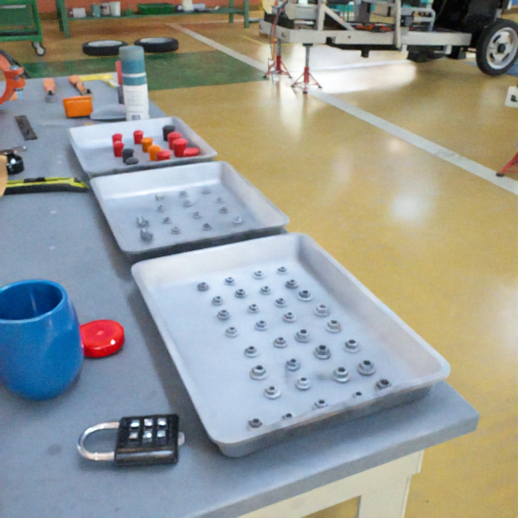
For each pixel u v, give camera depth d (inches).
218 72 208.39
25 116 53.51
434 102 173.78
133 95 49.71
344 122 155.00
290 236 30.20
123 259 30.73
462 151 135.09
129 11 286.87
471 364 68.52
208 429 18.43
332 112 163.49
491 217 103.90
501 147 137.78
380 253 92.02
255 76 203.04
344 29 183.33
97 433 20.10
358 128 150.36
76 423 20.51
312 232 98.29
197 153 42.04
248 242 29.50
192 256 28.39
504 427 59.83
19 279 28.91
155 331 25.23
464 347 71.32
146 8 287.62
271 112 163.10
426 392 21.40
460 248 93.64
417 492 52.83
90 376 22.67
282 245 30.17
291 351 23.96
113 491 18.03
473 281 84.82
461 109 167.10
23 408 21.13
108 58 229.79
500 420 60.69
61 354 20.49
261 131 147.59
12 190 37.91
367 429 20.34
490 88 189.82
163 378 22.59
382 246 94.07
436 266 88.55
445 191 114.19
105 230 33.68
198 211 35.17
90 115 53.14
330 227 99.99
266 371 22.67
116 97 60.41
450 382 65.76
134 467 18.84
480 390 64.64
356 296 26.01
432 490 53.03
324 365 23.20
